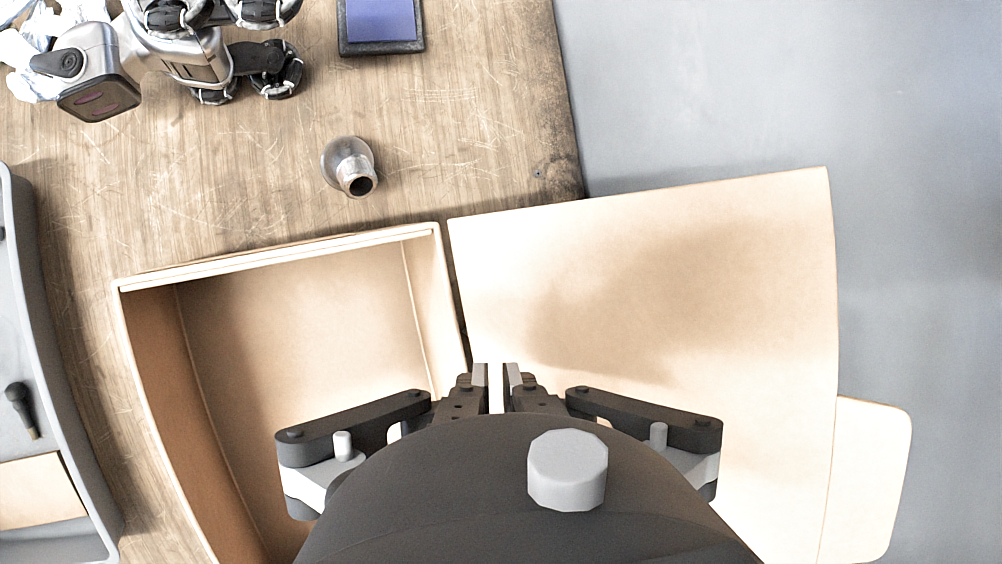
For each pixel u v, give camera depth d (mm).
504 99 410
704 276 172
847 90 222
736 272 163
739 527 169
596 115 435
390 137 354
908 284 203
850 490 137
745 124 292
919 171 191
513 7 420
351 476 57
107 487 197
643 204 185
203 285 267
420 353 353
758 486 163
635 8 362
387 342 339
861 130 219
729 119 303
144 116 248
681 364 182
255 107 297
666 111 355
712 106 314
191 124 269
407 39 349
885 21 191
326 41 327
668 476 54
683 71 331
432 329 312
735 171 306
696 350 177
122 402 223
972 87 156
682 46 327
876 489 130
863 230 226
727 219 164
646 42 359
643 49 364
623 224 191
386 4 340
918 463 192
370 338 332
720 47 297
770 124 274
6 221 154
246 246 290
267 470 276
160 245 253
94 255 223
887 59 196
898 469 125
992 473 148
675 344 183
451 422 63
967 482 161
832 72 228
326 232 324
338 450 99
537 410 117
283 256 214
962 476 165
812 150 250
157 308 215
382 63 352
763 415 161
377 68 350
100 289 223
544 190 427
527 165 419
